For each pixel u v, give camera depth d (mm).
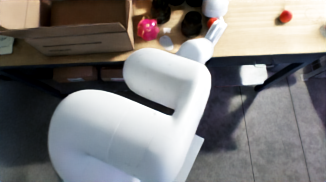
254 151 1666
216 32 628
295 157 1656
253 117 1743
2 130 1696
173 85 286
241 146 1676
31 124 1712
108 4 986
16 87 1800
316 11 991
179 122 229
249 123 1729
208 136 1696
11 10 721
